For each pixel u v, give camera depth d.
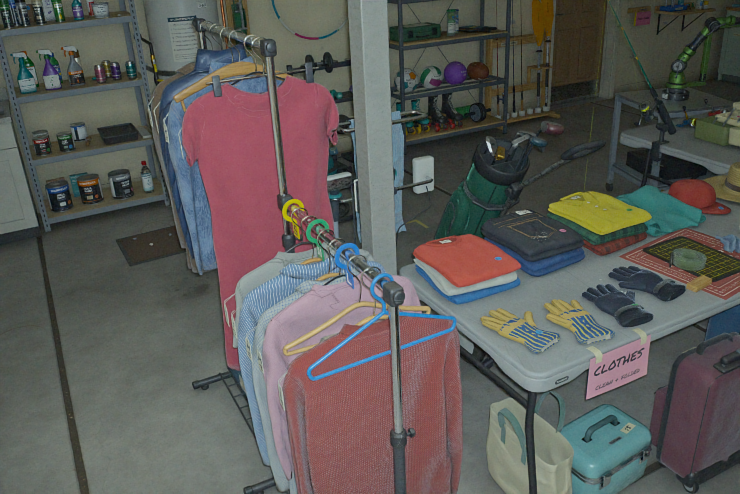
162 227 4.730
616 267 2.291
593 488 2.210
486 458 2.529
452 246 2.290
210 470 2.542
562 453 2.210
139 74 4.870
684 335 3.195
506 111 6.304
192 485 2.475
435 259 2.209
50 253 4.424
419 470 1.891
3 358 3.306
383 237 2.251
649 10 7.257
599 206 2.495
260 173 2.109
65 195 4.807
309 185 2.182
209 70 2.178
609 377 1.904
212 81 1.886
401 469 1.708
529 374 1.787
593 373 1.864
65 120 4.969
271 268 1.963
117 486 2.485
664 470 2.420
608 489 2.261
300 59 5.650
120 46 4.963
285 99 2.054
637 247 2.421
